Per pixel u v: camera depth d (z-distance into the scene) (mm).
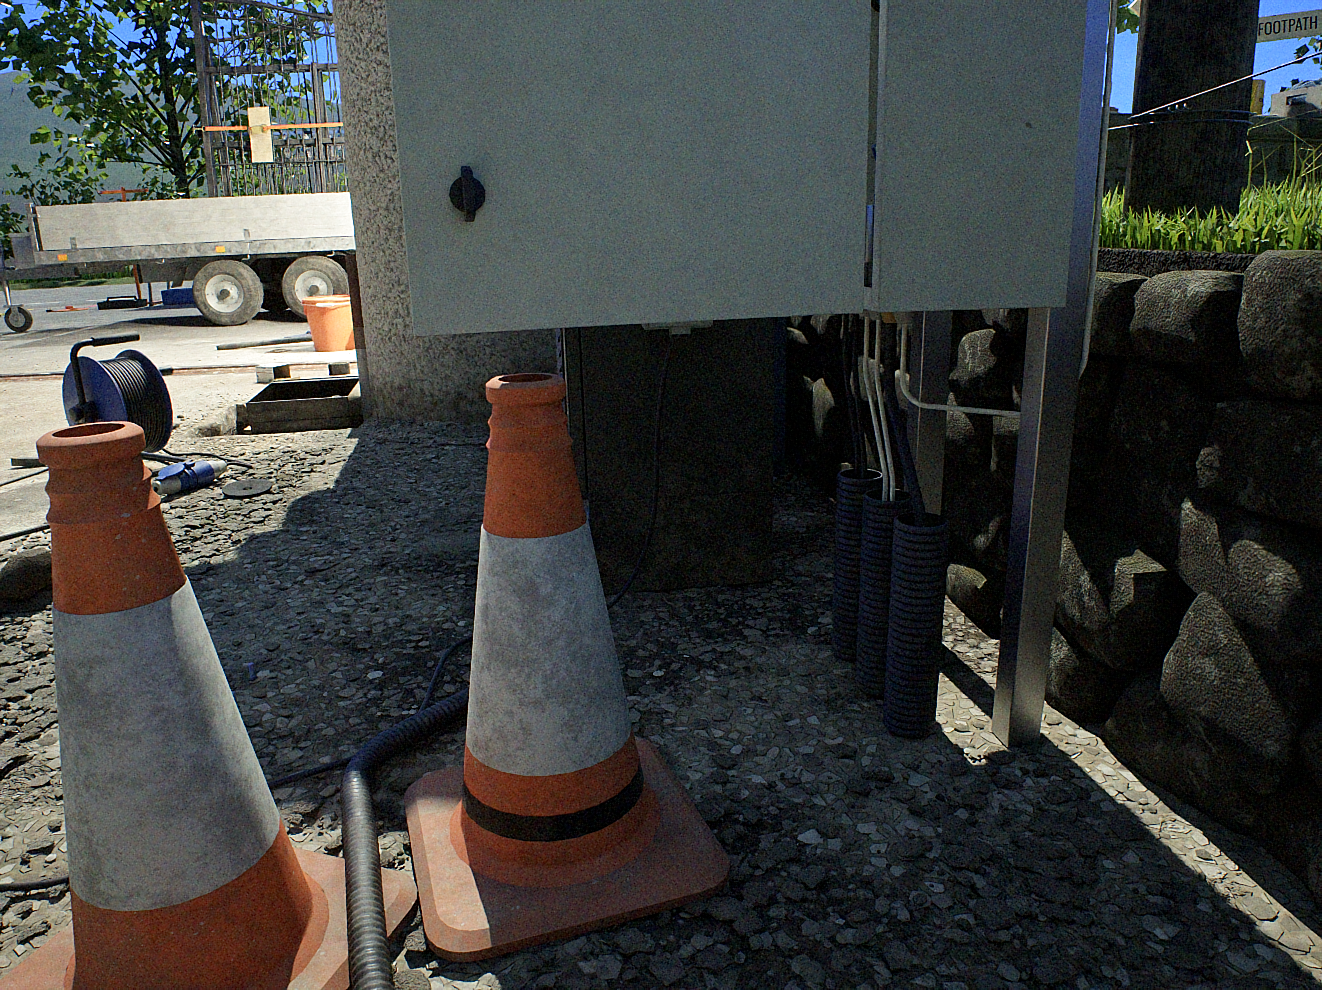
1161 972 707
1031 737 1029
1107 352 1016
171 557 641
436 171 702
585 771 800
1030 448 941
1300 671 760
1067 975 704
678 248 766
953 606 1418
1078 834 866
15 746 1076
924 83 784
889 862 863
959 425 1385
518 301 744
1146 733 955
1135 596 954
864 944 755
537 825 796
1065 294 855
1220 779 870
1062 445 932
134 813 621
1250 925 746
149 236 6214
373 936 706
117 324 7134
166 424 2387
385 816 933
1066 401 919
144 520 618
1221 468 835
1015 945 751
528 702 781
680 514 1482
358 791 908
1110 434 1032
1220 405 843
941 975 724
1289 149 3108
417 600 1519
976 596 1339
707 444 1455
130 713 614
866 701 1151
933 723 1061
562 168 725
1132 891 796
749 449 1467
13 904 812
